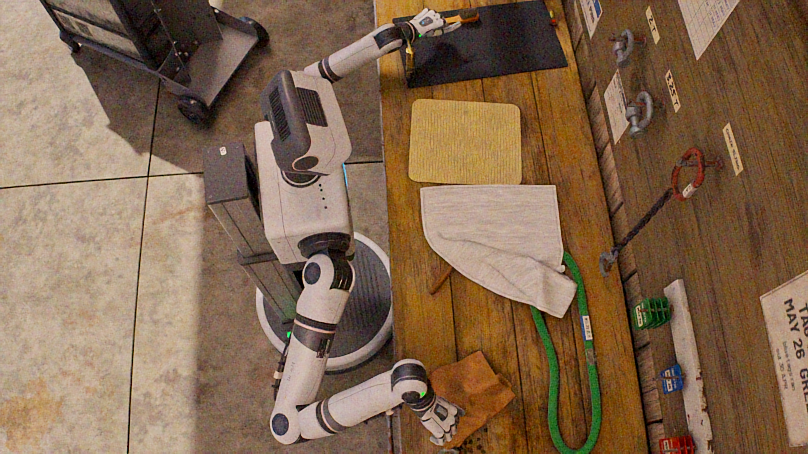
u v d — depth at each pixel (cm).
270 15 303.9
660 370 132.8
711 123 105.4
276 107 114.3
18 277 253.6
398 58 184.4
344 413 123.0
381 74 182.3
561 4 192.6
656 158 130.1
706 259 110.5
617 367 150.4
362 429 231.4
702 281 112.4
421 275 159.5
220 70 276.6
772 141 87.2
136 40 254.5
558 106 178.1
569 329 154.1
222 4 307.2
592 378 147.4
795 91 80.2
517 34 187.4
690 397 115.0
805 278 80.7
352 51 172.1
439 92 179.9
